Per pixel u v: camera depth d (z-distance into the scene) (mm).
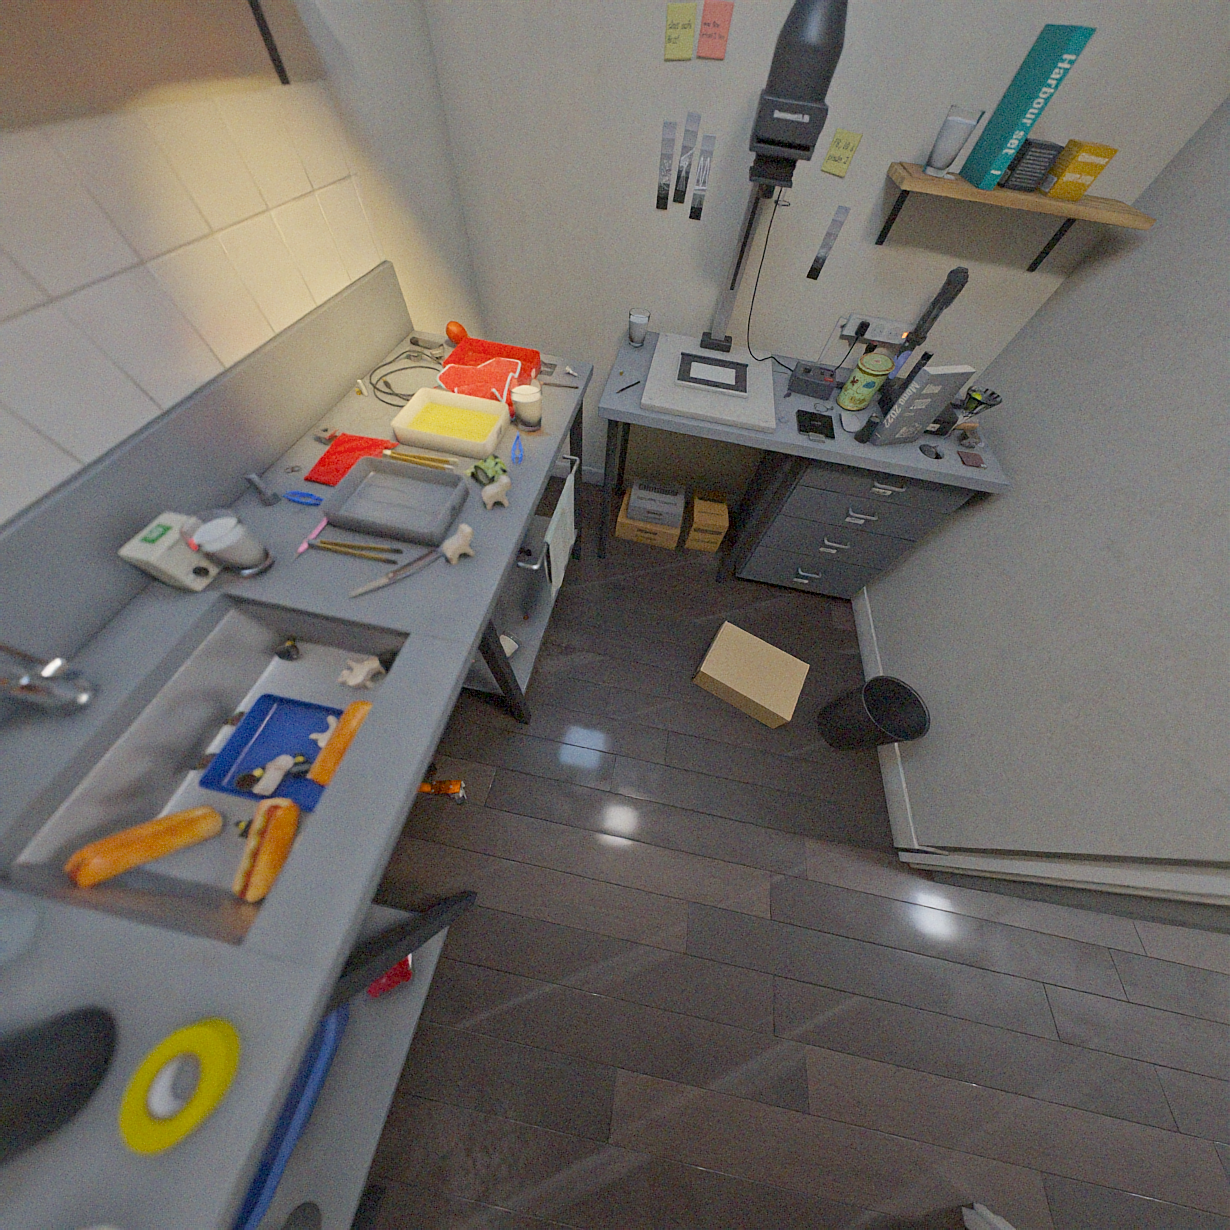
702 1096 1000
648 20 932
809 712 1578
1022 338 1268
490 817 1289
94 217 514
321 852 472
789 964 1153
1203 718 721
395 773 524
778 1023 1084
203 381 671
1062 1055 1098
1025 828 971
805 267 1255
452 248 1282
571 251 1335
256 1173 735
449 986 1068
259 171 689
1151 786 769
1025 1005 1149
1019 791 1001
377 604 657
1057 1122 1028
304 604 646
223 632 662
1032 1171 979
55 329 501
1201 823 698
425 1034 1016
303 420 856
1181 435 832
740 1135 970
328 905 446
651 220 1230
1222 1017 1172
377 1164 901
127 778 568
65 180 485
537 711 1488
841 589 1779
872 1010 1115
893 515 1381
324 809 495
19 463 495
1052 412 1120
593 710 1509
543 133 1118
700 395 1239
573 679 1569
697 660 1660
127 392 580
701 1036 1057
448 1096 964
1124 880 779
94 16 484
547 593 1513
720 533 1867
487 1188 896
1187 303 868
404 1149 916
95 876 483
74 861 483
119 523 590
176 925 439
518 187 1224
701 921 1190
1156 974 1215
